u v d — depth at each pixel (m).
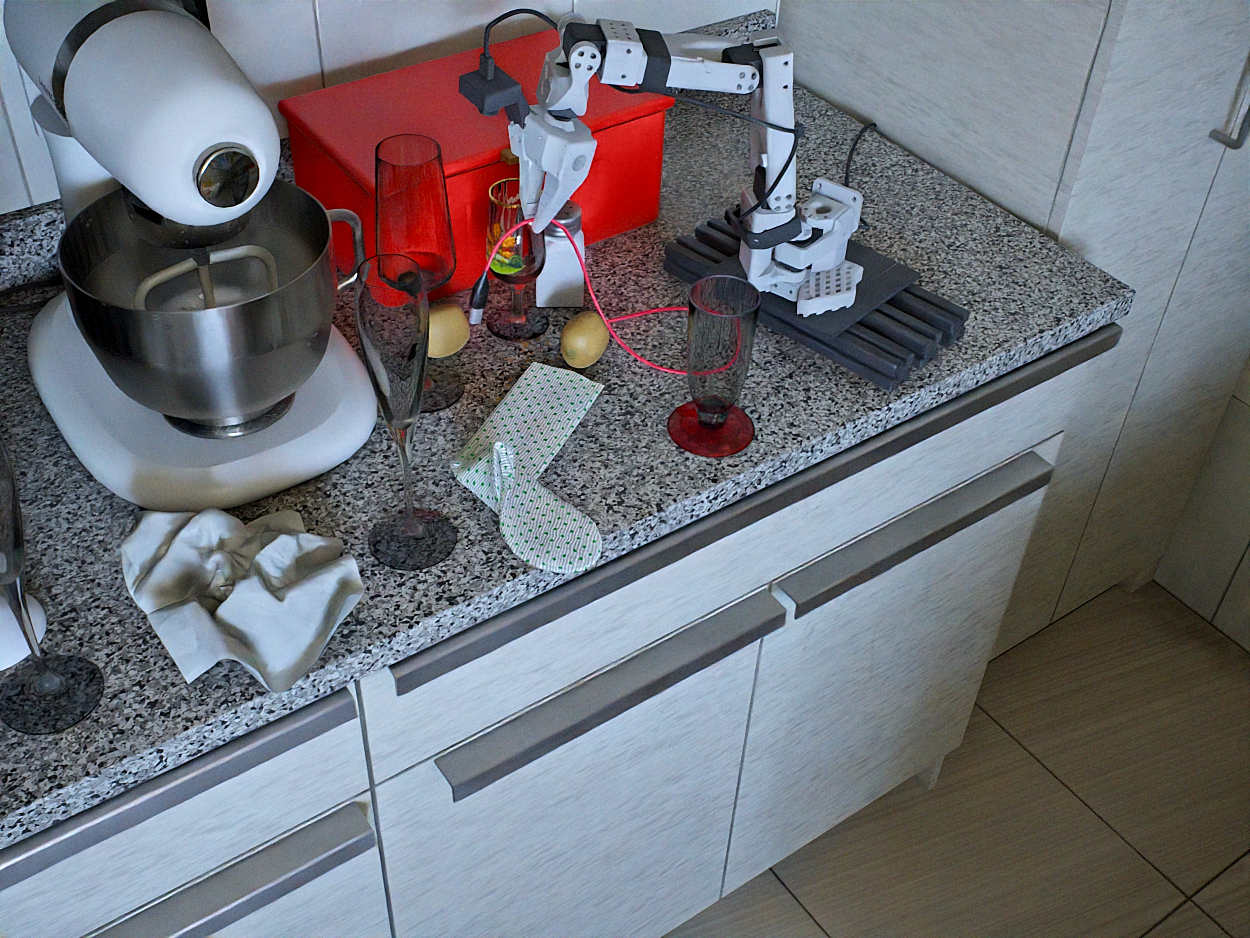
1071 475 1.834
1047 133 1.418
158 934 1.030
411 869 1.239
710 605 1.282
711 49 1.117
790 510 1.269
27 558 1.034
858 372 1.244
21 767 0.895
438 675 1.036
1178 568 2.278
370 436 1.156
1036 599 2.016
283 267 1.143
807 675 1.490
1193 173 1.552
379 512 1.087
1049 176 1.436
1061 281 1.378
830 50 1.641
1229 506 2.145
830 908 1.844
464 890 1.318
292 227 1.119
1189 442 2.016
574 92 1.069
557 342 1.266
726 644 1.272
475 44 1.460
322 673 0.969
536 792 1.291
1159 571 2.315
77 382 1.136
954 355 1.277
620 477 1.130
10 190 1.254
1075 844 1.935
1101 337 1.367
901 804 1.973
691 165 1.522
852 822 1.946
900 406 1.228
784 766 1.593
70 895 0.985
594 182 1.340
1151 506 2.074
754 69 1.093
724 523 1.150
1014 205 1.491
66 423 1.109
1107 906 1.864
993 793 1.994
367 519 1.081
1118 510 2.005
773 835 1.692
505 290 1.325
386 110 1.289
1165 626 2.255
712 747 1.455
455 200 1.248
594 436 1.168
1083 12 1.328
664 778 1.430
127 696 0.941
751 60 1.096
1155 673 2.178
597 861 1.449
